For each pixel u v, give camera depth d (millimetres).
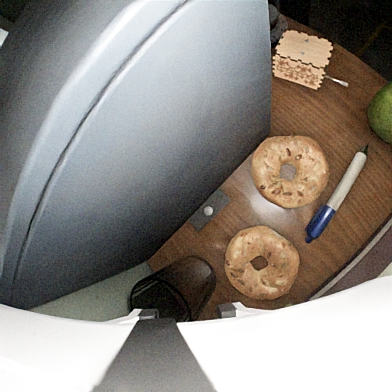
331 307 51
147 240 192
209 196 236
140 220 140
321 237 193
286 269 181
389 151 164
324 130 195
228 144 150
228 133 134
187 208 207
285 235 208
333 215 180
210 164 156
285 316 53
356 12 781
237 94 101
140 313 91
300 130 206
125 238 145
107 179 80
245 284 198
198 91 78
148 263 273
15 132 52
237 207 230
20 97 54
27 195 52
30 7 97
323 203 194
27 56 60
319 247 193
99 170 72
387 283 53
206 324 55
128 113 62
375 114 143
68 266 109
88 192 76
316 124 199
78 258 111
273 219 214
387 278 57
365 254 156
